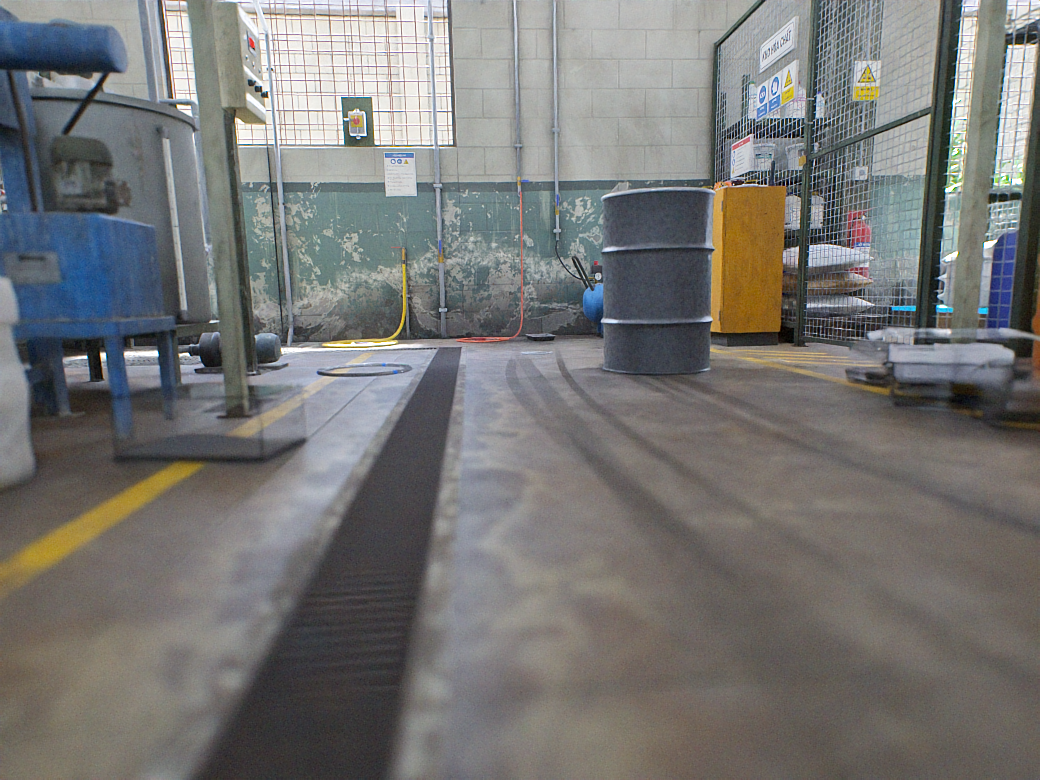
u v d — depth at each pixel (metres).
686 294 2.693
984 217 2.122
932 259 2.708
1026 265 2.266
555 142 4.945
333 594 0.809
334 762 0.531
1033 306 2.353
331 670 0.648
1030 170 2.238
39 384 2.014
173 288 2.494
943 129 2.637
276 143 4.774
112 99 2.295
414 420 1.895
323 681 0.646
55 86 2.285
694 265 2.692
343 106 4.827
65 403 2.067
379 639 0.720
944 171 2.661
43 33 1.686
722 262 3.842
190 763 0.526
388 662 0.674
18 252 1.651
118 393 1.717
